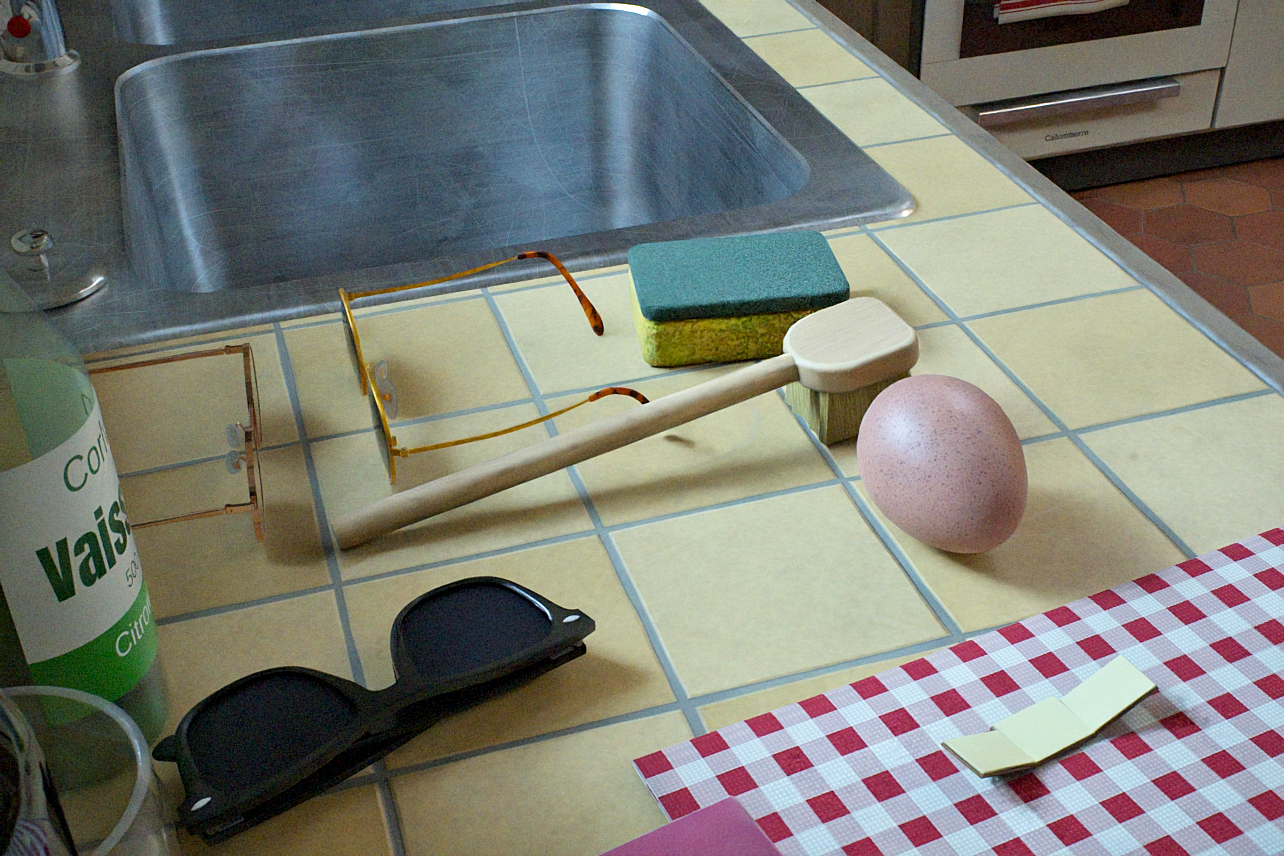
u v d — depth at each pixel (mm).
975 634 543
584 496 618
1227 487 613
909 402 566
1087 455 634
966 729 501
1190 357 697
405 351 718
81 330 737
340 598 568
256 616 561
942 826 467
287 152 1112
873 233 809
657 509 610
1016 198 840
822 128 918
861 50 1036
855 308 650
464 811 480
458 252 1188
